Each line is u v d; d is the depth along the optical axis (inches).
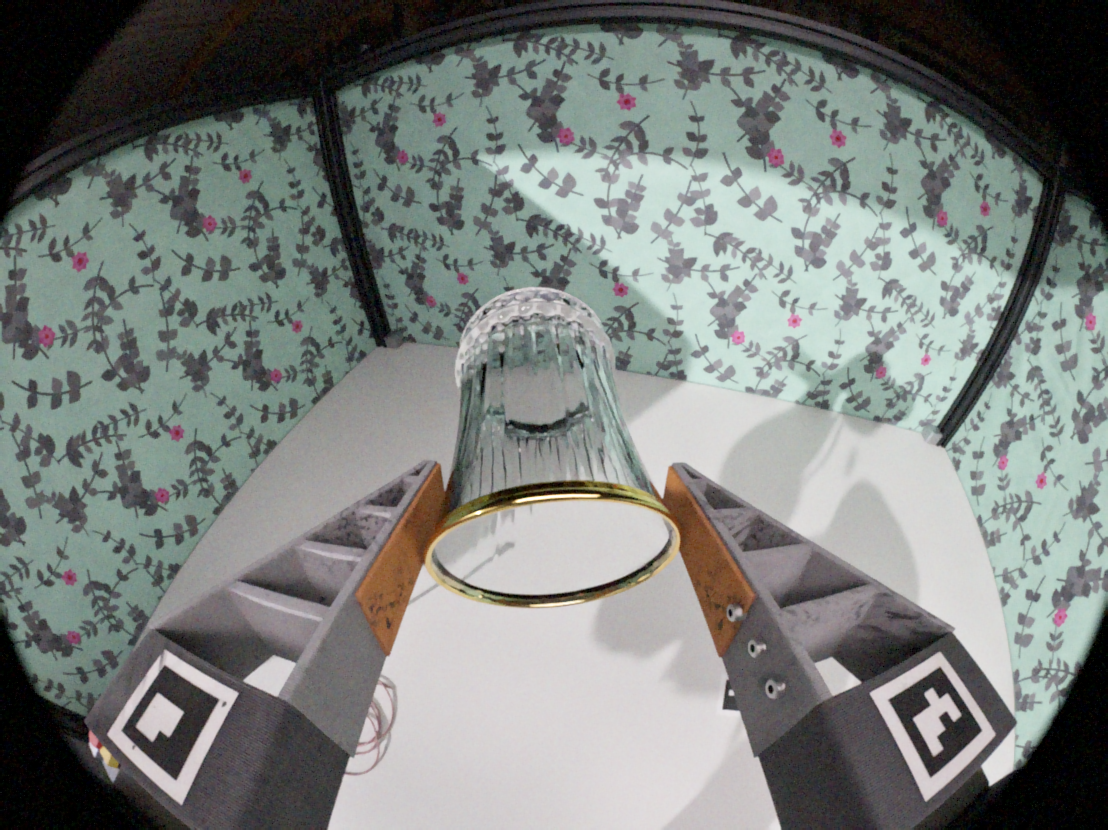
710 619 2.35
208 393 18.48
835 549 16.90
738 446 23.73
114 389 11.04
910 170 11.74
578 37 14.02
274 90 13.98
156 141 8.43
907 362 20.07
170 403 15.44
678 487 3.35
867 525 17.61
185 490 17.01
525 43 14.91
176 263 13.65
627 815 8.68
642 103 16.29
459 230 26.18
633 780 9.93
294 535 19.31
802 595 2.23
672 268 23.44
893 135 10.92
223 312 18.44
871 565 15.56
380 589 2.13
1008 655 6.91
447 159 22.11
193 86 25.95
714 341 26.11
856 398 24.17
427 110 19.48
